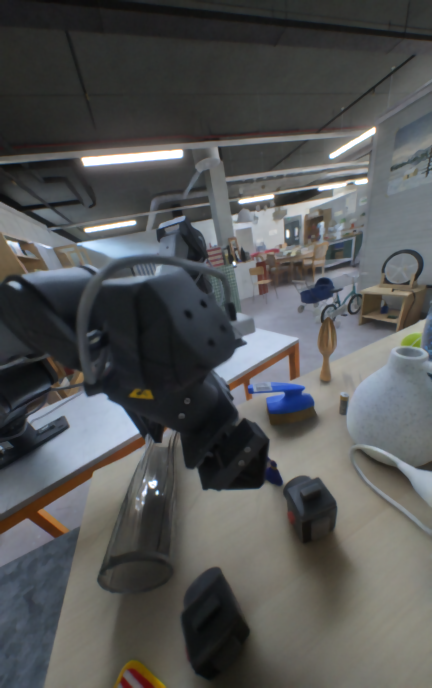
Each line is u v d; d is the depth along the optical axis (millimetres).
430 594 192
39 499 390
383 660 168
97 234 10381
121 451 460
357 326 2614
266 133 4533
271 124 4308
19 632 252
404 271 2417
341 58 3036
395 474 286
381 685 159
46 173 4180
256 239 9665
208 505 301
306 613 197
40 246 3362
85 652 204
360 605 194
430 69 3745
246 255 5601
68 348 144
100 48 2177
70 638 214
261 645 186
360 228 6767
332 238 7439
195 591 187
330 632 185
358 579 209
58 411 628
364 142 6484
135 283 114
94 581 251
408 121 1970
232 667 179
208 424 194
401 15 2590
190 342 111
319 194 10999
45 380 317
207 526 277
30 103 2606
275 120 4199
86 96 2395
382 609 190
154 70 2554
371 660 169
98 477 384
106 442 463
